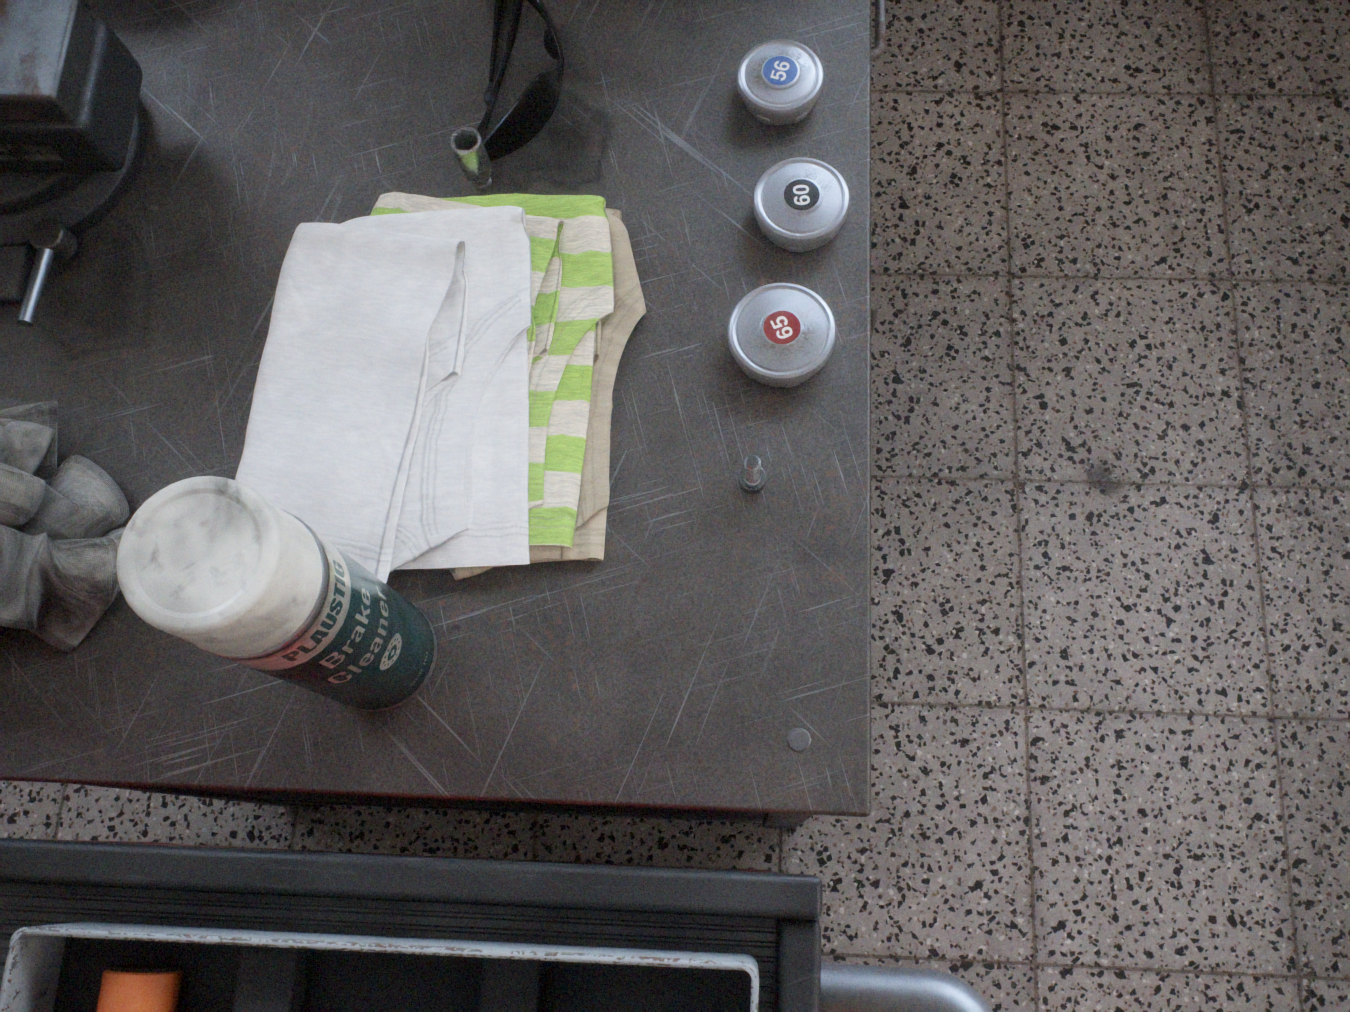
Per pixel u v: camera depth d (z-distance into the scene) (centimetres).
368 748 68.5
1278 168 172.5
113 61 74.3
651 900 51.2
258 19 83.7
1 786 154.5
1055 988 141.9
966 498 160.1
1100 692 151.8
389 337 73.0
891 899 145.7
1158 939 143.0
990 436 162.5
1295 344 164.4
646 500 72.1
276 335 74.4
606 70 81.2
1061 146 175.1
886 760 150.5
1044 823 147.5
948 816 148.2
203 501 47.5
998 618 155.2
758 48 78.7
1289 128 174.3
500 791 67.4
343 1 83.8
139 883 52.4
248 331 76.6
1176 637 153.4
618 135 79.6
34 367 76.5
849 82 80.0
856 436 72.7
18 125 71.8
